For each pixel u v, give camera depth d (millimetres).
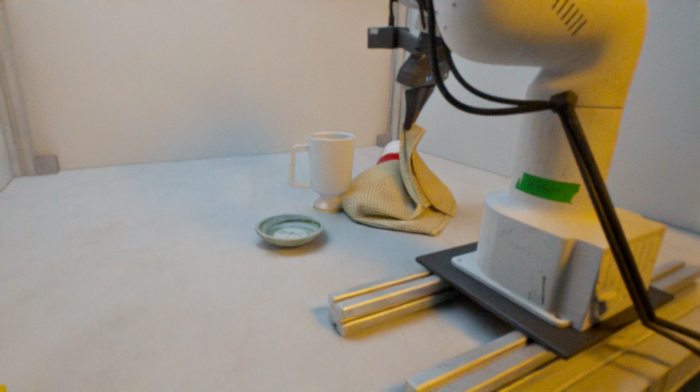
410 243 546
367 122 1232
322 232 575
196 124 985
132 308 379
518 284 342
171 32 899
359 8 1108
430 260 419
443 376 266
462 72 1010
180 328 352
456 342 345
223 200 701
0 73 748
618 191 712
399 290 370
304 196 737
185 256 488
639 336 358
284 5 1005
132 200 686
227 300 398
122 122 903
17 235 531
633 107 673
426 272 406
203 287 420
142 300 393
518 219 335
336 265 478
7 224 566
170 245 517
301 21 1039
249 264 473
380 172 687
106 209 639
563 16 273
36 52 790
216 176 856
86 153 886
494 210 359
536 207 342
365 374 305
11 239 518
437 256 429
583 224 326
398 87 1204
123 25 850
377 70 1196
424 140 1177
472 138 1009
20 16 761
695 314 399
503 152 929
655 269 424
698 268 429
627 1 280
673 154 630
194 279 436
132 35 863
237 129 1039
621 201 710
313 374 304
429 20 340
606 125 308
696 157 603
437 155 1134
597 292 299
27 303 380
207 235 552
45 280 422
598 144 312
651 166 660
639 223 334
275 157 1059
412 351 333
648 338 361
